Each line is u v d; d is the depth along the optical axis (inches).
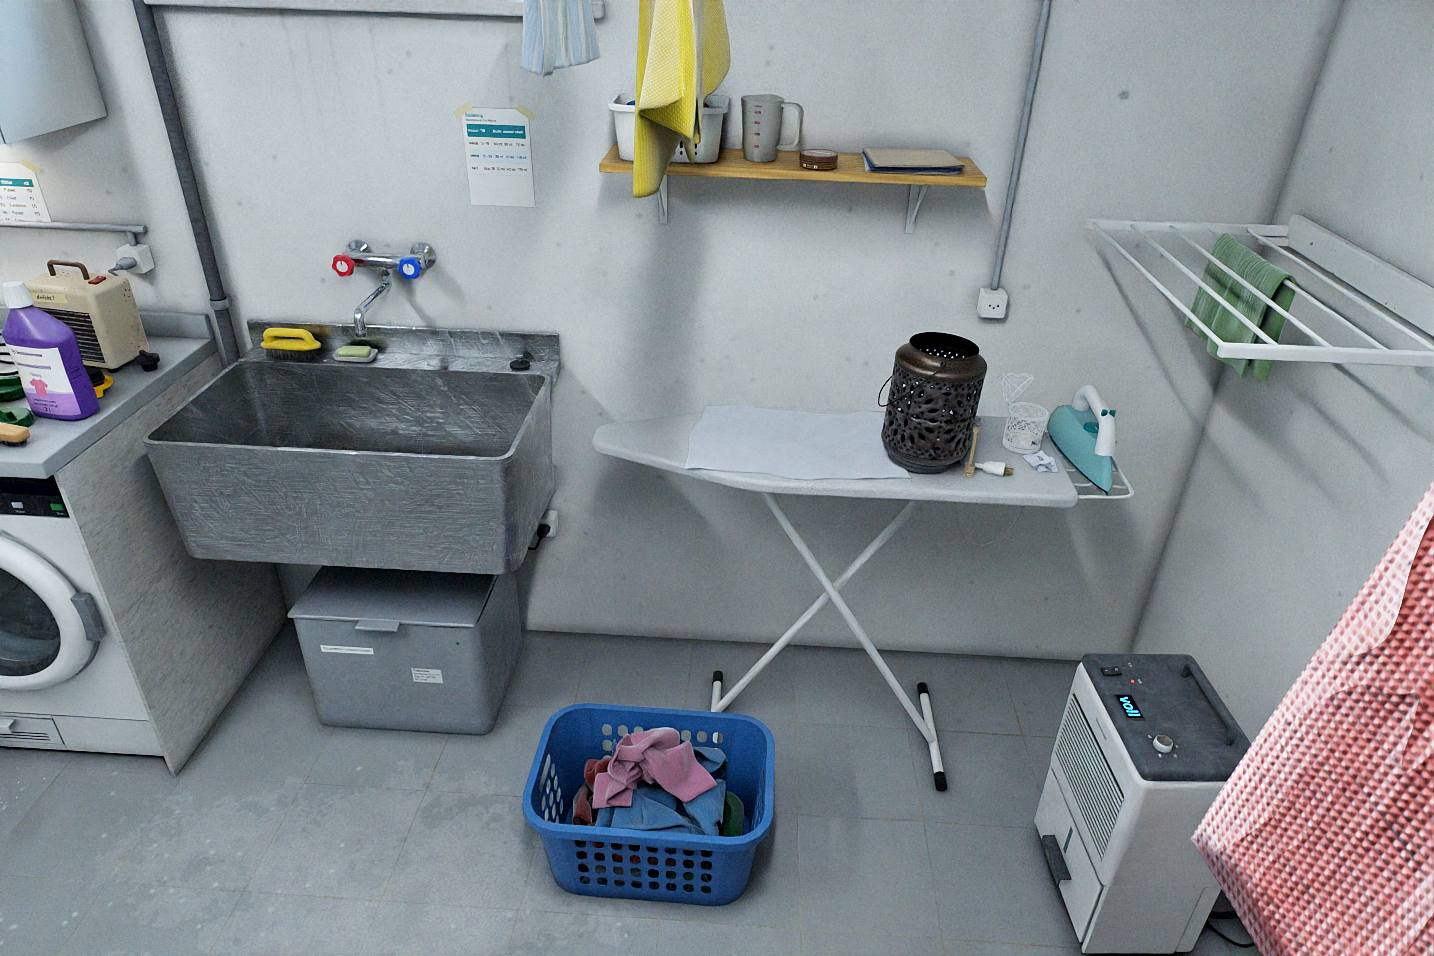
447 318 90.47
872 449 79.13
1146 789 65.37
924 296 86.67
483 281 88.35
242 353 93.64
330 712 94.93
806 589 104.63
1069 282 85.23
